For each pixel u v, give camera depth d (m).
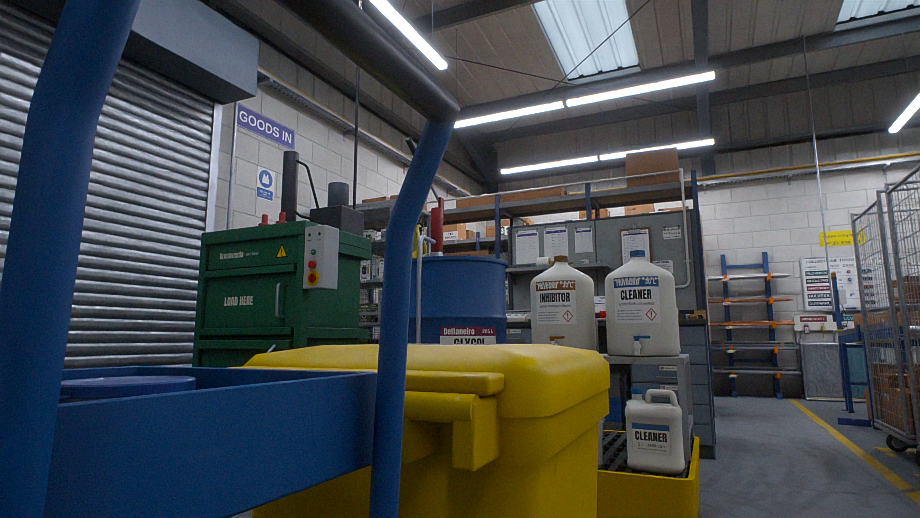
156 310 3.555
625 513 1.859
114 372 0.516
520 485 0.540
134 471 0.238
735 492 2.676
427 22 6.336
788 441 3.988
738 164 7.771
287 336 2.937
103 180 3.292
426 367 0.588
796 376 6.990
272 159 4.695
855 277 6.850
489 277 2.634
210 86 3.848
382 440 0.382
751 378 7.210
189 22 3.516
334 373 0.434
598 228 4.442
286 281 2.993
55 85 0.188
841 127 7.160
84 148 0.196
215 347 3.109
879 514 2.338
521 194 4.945
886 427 3.501
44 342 0.182
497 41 6.737
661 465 1.870
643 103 8.065
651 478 1.831
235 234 3.194
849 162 7.032
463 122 6.265
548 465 0.585
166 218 3.662
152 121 3.625
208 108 4.041
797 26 6.286
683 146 7.034
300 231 2.975
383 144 6.048
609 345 2.338
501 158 9.440
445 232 6.804
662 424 1.887
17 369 0.177
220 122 4.119
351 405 0.383
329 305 3.186
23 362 0.178
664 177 4.356
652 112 8.069
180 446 0.259
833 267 6.967
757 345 7.070
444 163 8.208
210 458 0.274
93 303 3.192
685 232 4.122
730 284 7.472
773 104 7.680
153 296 3.543
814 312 7.001
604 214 6.073
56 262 0.186
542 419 0.541
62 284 0.188
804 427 4.608
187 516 0.260
